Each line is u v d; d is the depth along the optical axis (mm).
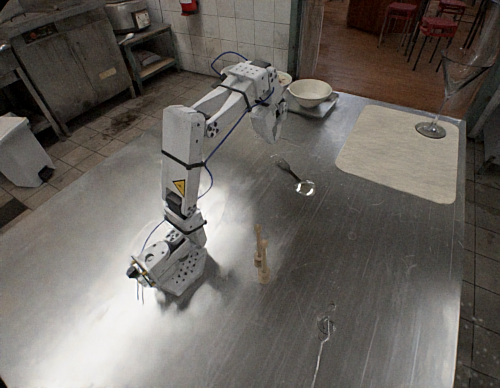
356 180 574
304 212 519
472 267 1282
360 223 496
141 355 357
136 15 2335
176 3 2542
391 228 486
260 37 2347
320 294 407
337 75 2830
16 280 437
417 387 320
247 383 331
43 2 2013
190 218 377
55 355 358
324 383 328
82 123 2336
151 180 596
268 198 547
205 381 334
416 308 386
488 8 5011
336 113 764
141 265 363
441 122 713
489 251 1338
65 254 470
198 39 2691
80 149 2067
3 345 365
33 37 1710
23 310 402
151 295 414
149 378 338
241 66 380
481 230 1427
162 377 338
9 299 414
